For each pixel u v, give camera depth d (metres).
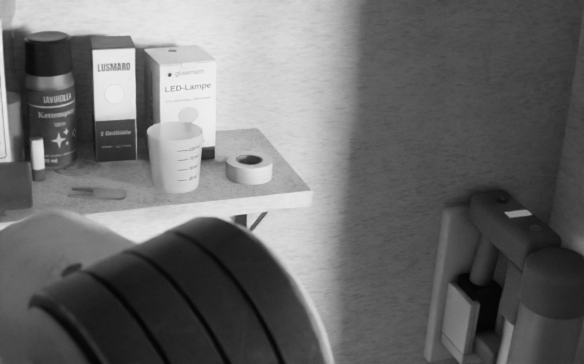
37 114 0.980
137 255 0.334
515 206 1.228
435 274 1.347
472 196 1.266
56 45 0.953
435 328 1.370
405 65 1.195
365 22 1.151
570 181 1.328
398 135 1.236
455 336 1.334
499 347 1.286
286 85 1.151
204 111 1.029
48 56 0.954
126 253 0.336
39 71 0.960
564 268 1.099
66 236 0.398
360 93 1.190
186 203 0.947
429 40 1.192
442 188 1.296
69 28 1.030
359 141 1.219
